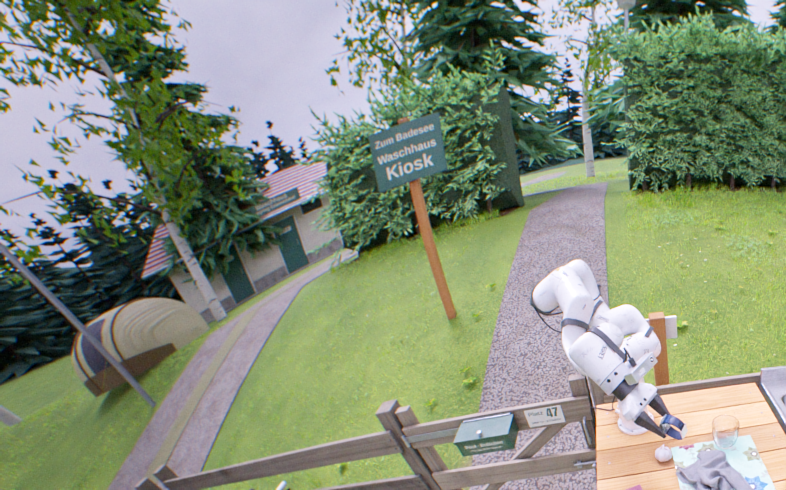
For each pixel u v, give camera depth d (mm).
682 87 3576
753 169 4779
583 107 11820
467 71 4012
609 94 6316
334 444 1166
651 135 4125
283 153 19421
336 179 2837
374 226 3569
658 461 1089
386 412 1191
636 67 3364
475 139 3435
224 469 959
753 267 3289
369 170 3113
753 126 4137
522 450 1532
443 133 3251
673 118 4061
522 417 1388
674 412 1268
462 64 3857
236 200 4528
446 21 3325
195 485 910
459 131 3121
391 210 3624
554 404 1388
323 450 1161
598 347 724
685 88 3666
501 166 3776
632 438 1166
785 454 1109
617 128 43841
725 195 4269
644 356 740
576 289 836
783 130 4377
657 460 1092
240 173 2893
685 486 1013
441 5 3210
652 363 738
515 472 1569
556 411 1410
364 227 3265
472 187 3873
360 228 3441
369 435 1213
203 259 3970
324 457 1184
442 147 1841
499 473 1549
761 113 3945
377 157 1608
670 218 3740
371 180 3210
